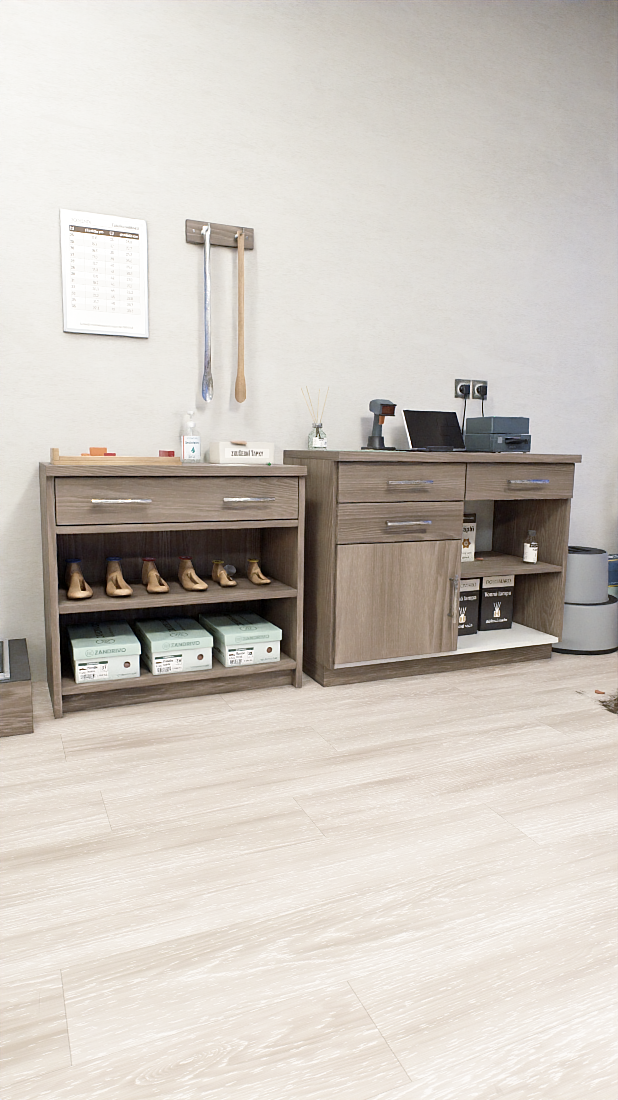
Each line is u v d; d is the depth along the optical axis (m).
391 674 2.553
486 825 1.570
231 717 2.169
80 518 2.084
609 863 1.433
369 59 2.628
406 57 2.683
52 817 1.575
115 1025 1.015
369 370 2.800
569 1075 0.946
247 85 2.470
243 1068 0.948
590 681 2.562
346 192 2.663
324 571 2.399
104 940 1.188
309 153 2.588
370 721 2.155
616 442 3.350
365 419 2.822
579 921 1.255
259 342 2.611
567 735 2.073
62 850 1.448
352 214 2.684
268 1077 0.935
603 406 3.289
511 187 2.938
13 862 1.404
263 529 2.675
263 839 1.500
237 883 1.348
